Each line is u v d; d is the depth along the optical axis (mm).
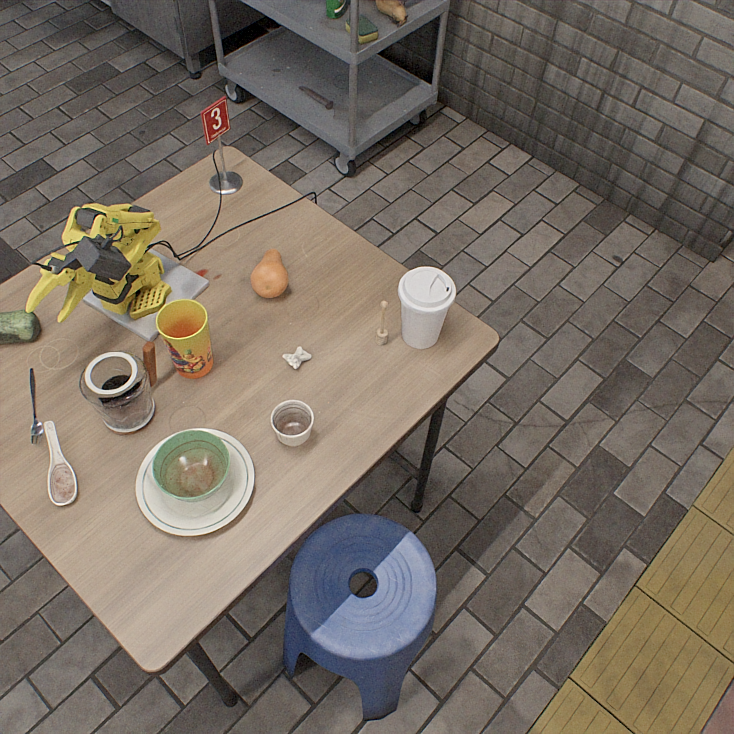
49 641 1709
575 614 1792
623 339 2266
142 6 2726
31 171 2581
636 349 2246
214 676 1380
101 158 2630
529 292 2355
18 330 1231
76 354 1258
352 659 1288
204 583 1049
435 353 1287
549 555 1872
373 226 2492
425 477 1746
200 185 1498
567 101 2464
